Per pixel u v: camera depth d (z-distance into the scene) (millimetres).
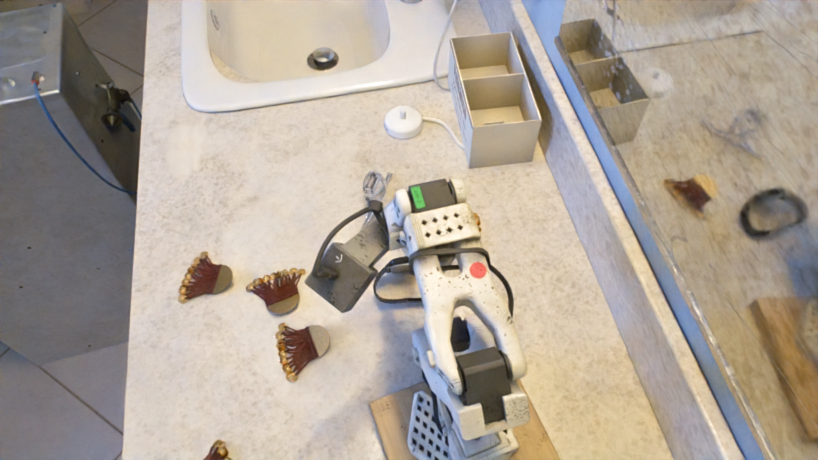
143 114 874
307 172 814
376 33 1118
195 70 907
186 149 837
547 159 815
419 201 453
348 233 759
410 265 449
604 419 630
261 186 801
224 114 873
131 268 1351
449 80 894
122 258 1314
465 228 442
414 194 455
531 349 673
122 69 2180
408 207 454
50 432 1469
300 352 669
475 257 442
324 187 800
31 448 1448
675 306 586
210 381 654
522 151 802
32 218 1142
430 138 847
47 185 1088
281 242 752
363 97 892
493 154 798
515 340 418
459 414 406
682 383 561
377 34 1110
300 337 679
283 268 731
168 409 637
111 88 1156
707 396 542
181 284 720
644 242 625
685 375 554
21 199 1096
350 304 486
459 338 523
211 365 664
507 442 532
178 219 772
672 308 593
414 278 723
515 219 770
